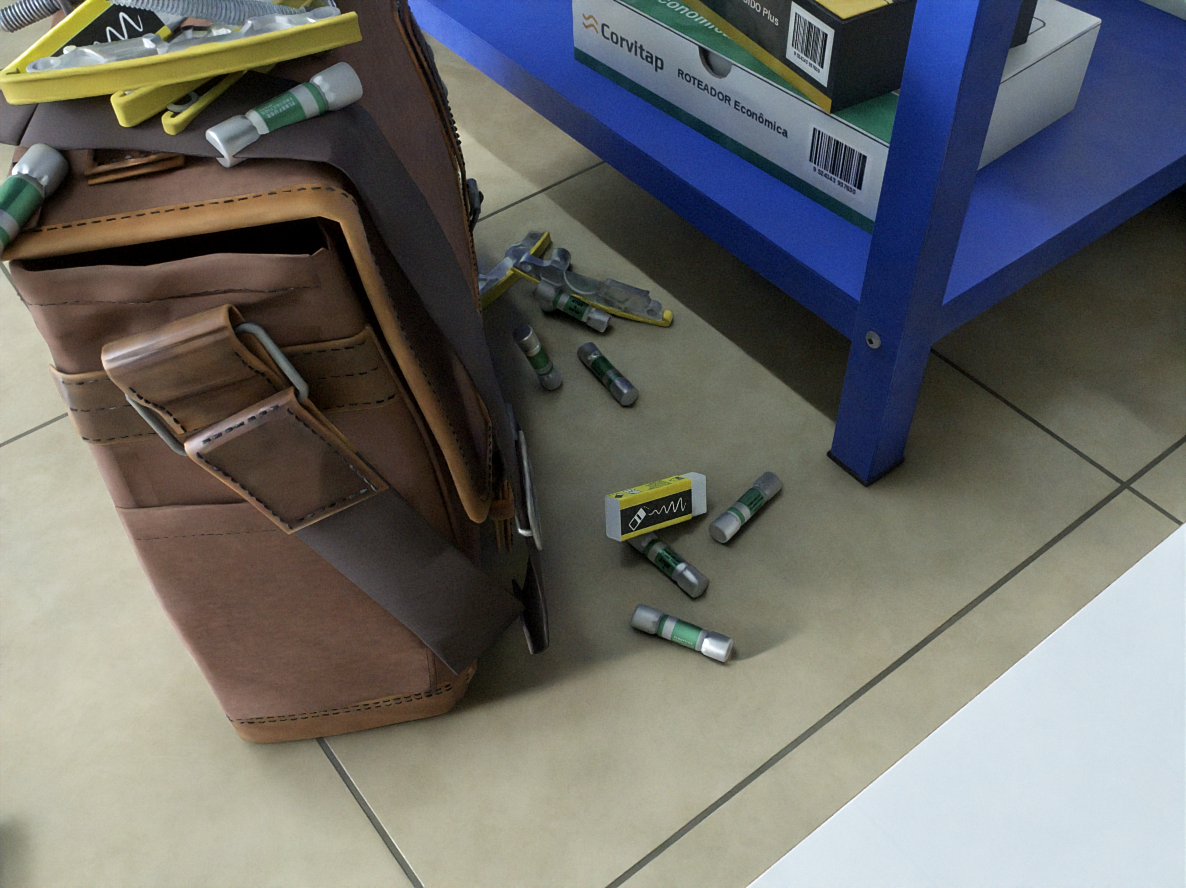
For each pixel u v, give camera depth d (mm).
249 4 387
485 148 928
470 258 603
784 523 667
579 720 587
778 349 764
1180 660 305
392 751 578
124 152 379
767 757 570
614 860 538
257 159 379
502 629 535
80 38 383
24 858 546
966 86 493
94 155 378
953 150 518
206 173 377
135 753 581
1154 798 280
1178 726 293
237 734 586
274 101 377
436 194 545
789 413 725
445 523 480
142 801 564
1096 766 286
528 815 554
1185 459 691
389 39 557
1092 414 718
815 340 769
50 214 371
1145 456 694
